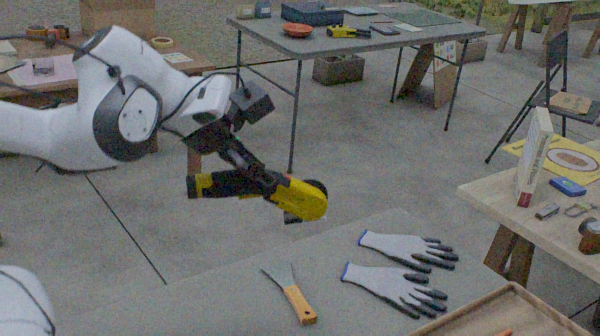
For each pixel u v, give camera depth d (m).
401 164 3.594
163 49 2.824
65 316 2.208
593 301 2.593
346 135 3.891
